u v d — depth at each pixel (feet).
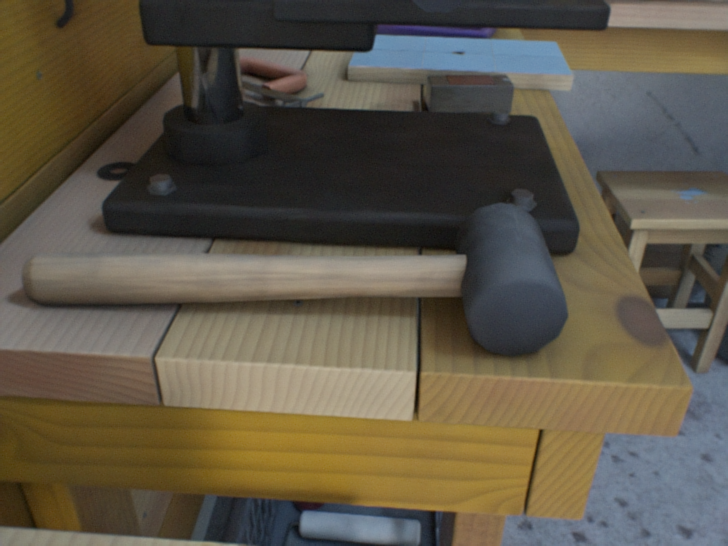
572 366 1.266
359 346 1.311
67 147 2.004
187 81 1.735
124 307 1.407
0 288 1.460
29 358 1.300
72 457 1.489
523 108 2.452
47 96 1.873
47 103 1.874
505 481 1.429
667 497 4.711
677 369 1.262
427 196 1.644
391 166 1.789
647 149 6.900
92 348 1.295
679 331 6.289
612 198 5.310
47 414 1.424
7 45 1.677
